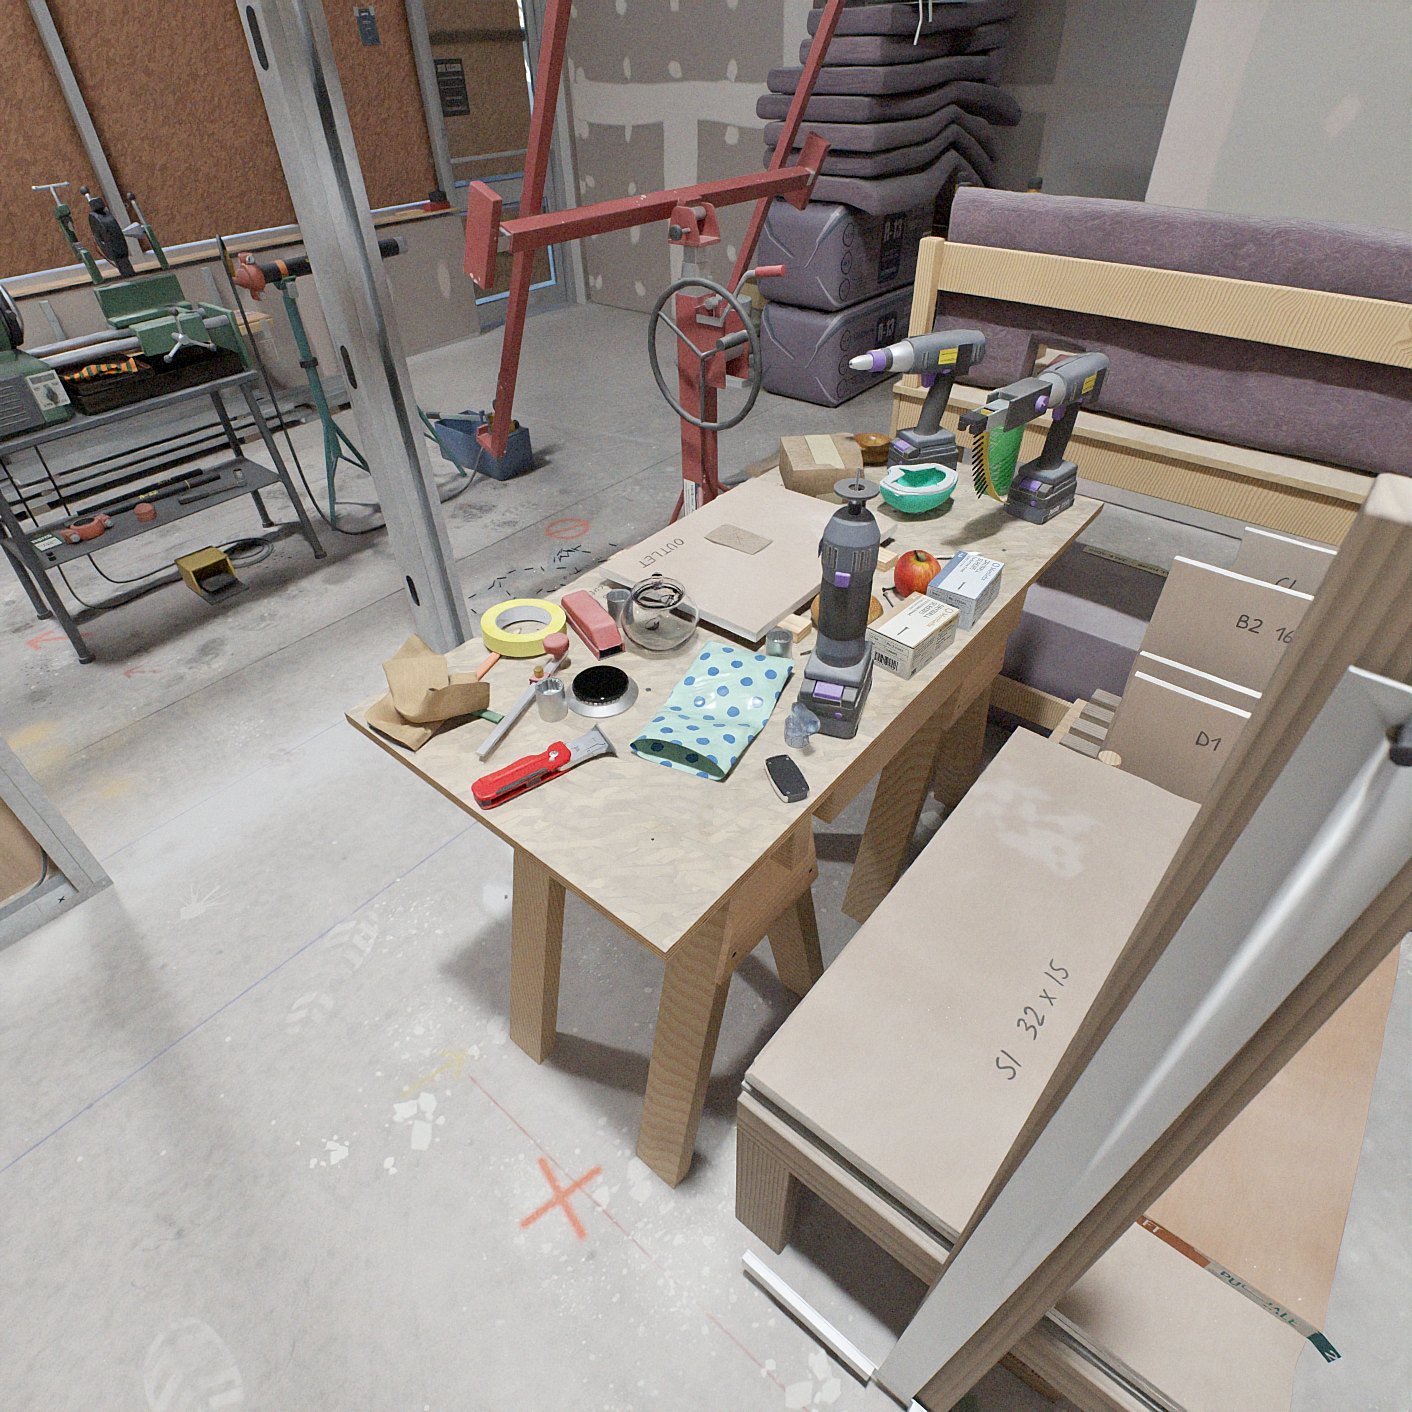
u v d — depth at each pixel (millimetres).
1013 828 1260
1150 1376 747
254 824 1995
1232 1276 790
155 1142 1408
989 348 1721
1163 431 1591
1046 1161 557
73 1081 1495
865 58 3163
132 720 2320
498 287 5467
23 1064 1521
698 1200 1323
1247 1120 901
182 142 3780
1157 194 2596
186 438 3735
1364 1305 1175
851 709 944
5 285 3464
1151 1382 743
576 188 5388
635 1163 1370
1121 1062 457
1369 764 291
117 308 2493
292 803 2048
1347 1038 970
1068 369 1237
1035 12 4897
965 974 1067
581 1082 1481
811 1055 988
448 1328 1193
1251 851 339
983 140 4042
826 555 872
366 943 1722
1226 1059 405
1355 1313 1168
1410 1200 1281
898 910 1148
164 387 2472
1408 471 1363
